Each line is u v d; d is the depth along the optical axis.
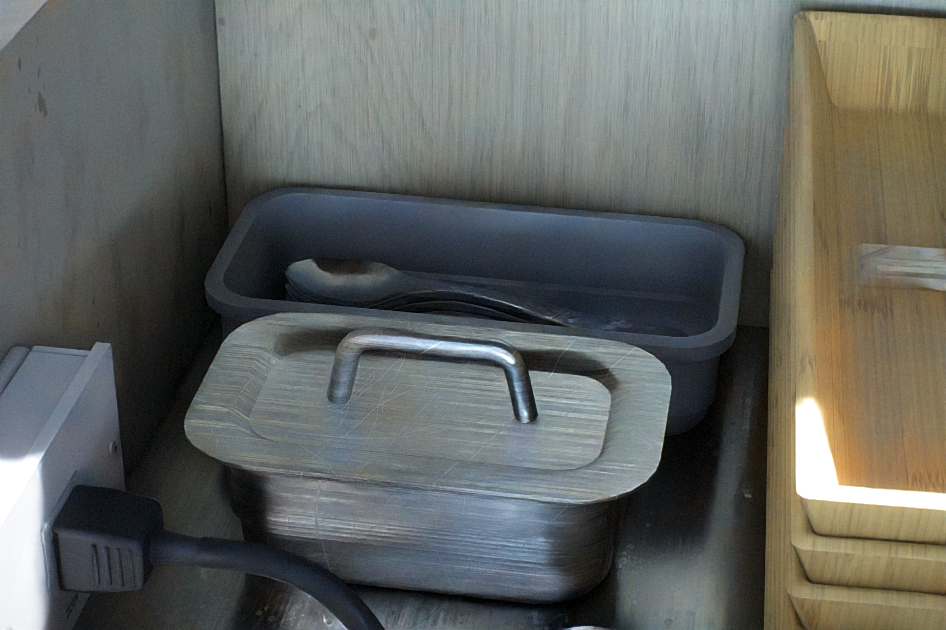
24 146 0.697
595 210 0.928
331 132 0.930
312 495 0.745
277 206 0.930
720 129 0.897
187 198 0.898
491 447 0.744
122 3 0.785
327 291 0.926
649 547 0.796
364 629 0.658
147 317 0.856
